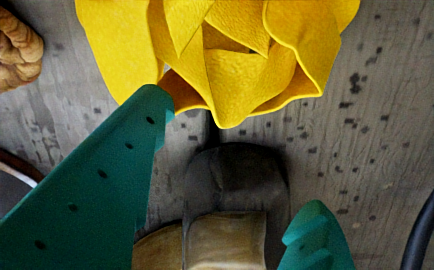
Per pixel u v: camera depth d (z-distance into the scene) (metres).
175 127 0.262
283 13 0.194
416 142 0.273
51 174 0.104
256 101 0.200
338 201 0.308
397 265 0.363
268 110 0.208
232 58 0.194
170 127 0.262
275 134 0.267
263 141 0.270
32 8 0.212
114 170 0.111
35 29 0.219
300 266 0.146
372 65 0.236
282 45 0.206
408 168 0.288
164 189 0.297
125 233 0.104
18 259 0.085
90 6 0.189
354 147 0.275
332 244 0.145
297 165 0.284
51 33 0.220
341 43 0.227
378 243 0.342
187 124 0.261
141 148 0.119
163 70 0.219
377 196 0.306
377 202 0.310
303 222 0.154
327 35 0.204
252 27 0.196
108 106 0.251
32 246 0.089
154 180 0.291
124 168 0.113
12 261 0.084
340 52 0.230
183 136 0.267
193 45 0.191
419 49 0.230
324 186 0.298
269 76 0.202
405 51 0.230
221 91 0.194
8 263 0.083
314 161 0.282
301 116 0.258
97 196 0.104
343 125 0.263
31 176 0.277
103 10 0.187
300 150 0.276
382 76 0.240
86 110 0.253
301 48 0.193
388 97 0.250
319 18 0.199
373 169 0.288
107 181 0.108
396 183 0.297
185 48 0.191
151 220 0.319
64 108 0.251
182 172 0.287
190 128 0.263
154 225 0.323
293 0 0.197
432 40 0.226
